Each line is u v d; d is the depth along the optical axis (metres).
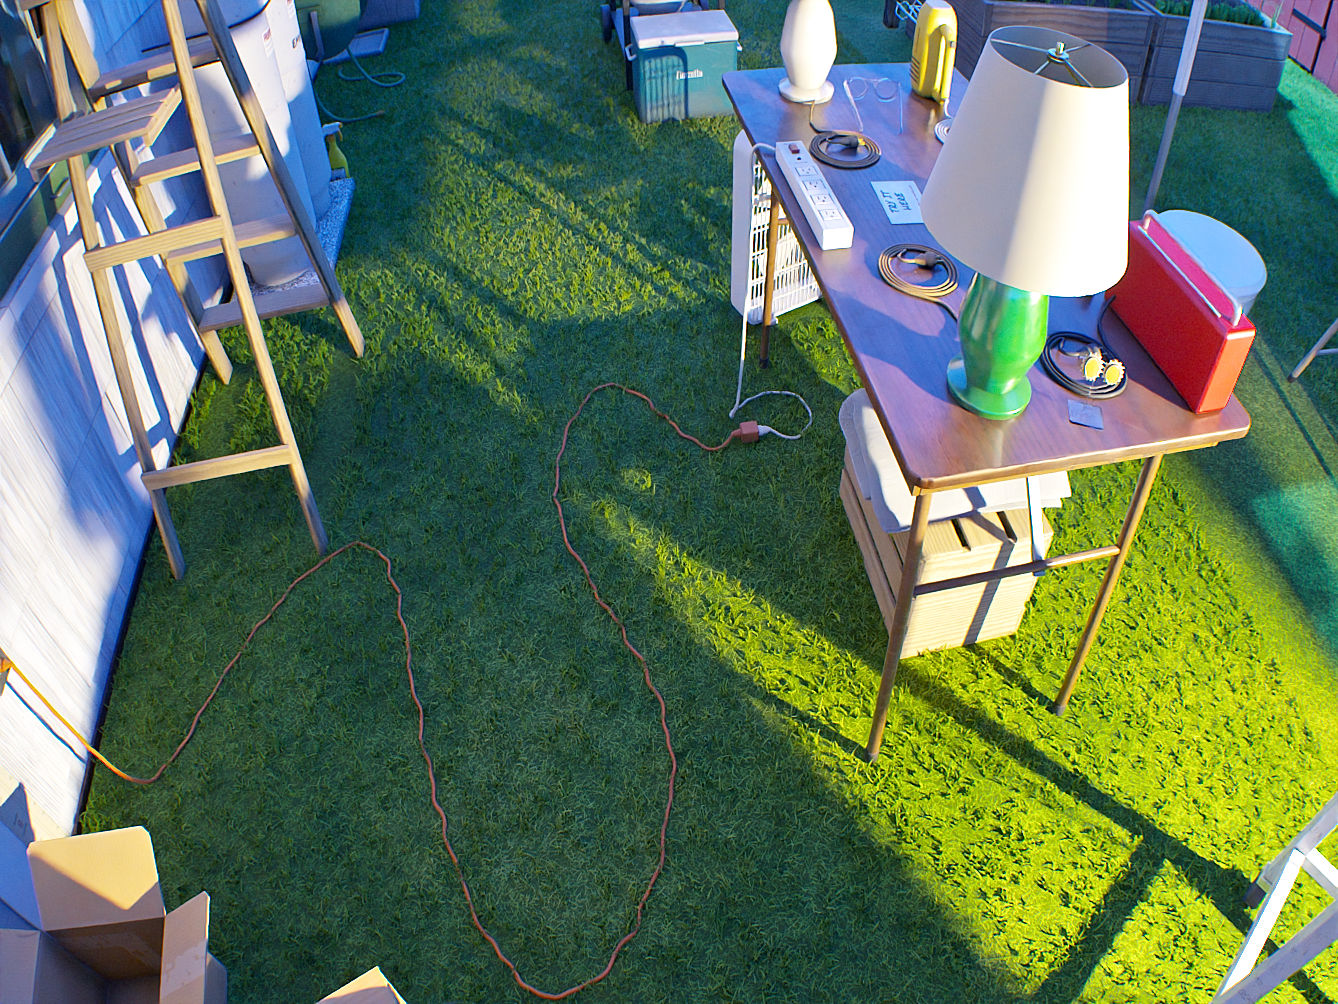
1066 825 1.521
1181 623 1.791
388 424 2.293
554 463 2.165
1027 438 1.103
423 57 4.061
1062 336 1.235
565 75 3.787
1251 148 3.374
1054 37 0.915
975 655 1.777
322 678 1.791
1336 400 2.230
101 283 1.621
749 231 1.767
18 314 1.465
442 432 2.255
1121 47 3.408
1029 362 1.067
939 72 1.746
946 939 1.406
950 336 1.243
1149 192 2.429
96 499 1.844
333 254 2.824
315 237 2.161
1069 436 1.104
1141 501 1.317
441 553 1.996
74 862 1.213
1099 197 0.855
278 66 2.564
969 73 3.505
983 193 0.900
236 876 1.501
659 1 3.670
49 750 1.519
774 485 2.092
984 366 1.088
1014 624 1.784
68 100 1.445
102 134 1.340
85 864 1.215
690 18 3.317
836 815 1.558
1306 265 2.739
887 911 1.443
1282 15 4.268
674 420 2.266
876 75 1.874
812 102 1.765
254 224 2.082
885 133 1.674
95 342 1.881
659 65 3.245
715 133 3.317
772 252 2.121
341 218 2.977
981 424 1.122
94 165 1.811
